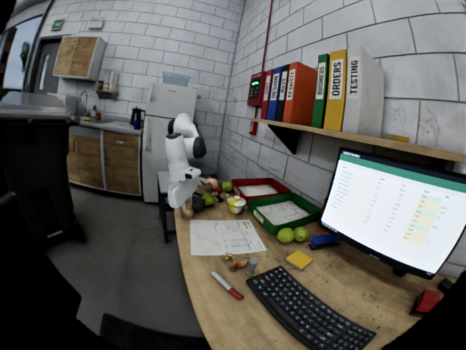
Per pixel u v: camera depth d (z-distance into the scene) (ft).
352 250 1.459
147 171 5.116
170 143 1.880
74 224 1.775
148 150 5.104
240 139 6.240
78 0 3.572
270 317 0.631
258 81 4.979
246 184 3.605
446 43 0.756
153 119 5.115
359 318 0.360
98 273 1.300
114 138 4.583
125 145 4.797
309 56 3.379
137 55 6.163
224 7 7.706
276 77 2.878
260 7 6.135
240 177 5.837
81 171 3.874
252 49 6.294
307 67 2.494
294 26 3.933
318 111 1.936
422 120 1.255
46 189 1.232
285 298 0.817
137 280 1.812
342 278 1.002
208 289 0.905
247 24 7.266
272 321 0.582
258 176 4.738
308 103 2.562
